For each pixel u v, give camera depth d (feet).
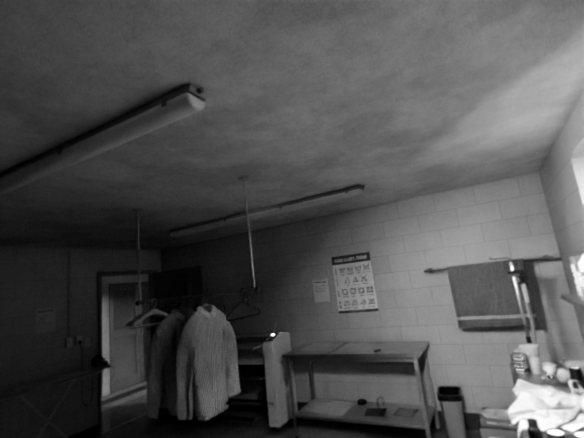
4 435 12.627
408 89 5.456
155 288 18.945
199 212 11.976
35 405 13.548
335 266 14.815
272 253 16.381
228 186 9.386
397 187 11.723
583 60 5.265
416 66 4.868
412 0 3.680
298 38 4.032
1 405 12.695
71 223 11.438
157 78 4.463
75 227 12.060
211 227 13.461
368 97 5.550
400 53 4.536
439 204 13.140
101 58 3.999
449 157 9.134
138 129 5.115
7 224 10.657
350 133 6.854
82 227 12.181
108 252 17.195
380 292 13.830
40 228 11.629
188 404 7.864
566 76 5.673
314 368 14.806
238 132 6.239
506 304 10.877
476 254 12.395
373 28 4.018
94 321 16.004
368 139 7.267
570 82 5.890
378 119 6.383
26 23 3.423
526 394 5.851
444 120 6.778
